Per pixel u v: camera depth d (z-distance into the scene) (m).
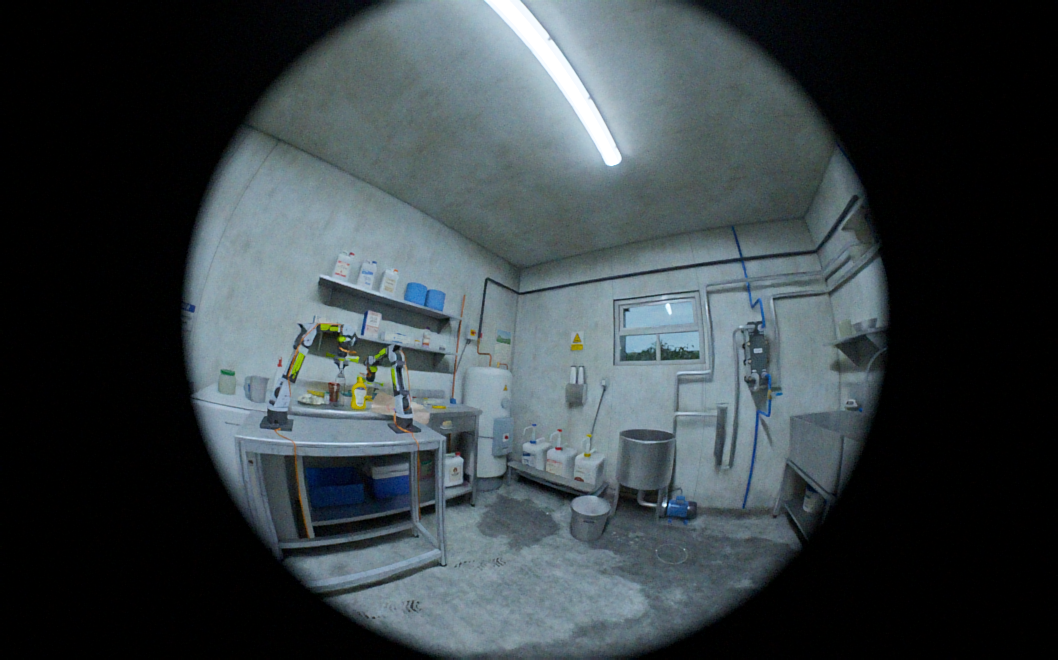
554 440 2.389
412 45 0.577
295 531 0.493
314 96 0.648
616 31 0.531
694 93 0.737
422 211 2.042
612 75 0.776
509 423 2.063
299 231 1.119
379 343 1.662
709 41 0.420
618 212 1.930
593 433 2.160
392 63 0.648
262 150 0.721
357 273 1.533
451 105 0.996
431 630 0.359
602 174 1.520
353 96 0.769
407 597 0.510
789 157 0.810
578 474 1.811
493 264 2.869
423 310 1.868
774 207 1.305
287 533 0.449
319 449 0.552
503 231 2.400
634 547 1.029
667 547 0.956
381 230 1.703
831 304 1.015
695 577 0.616
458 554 0.940
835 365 0.922
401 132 1.135
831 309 1.016
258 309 0.882
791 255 1.323
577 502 1.415
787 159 0.833
